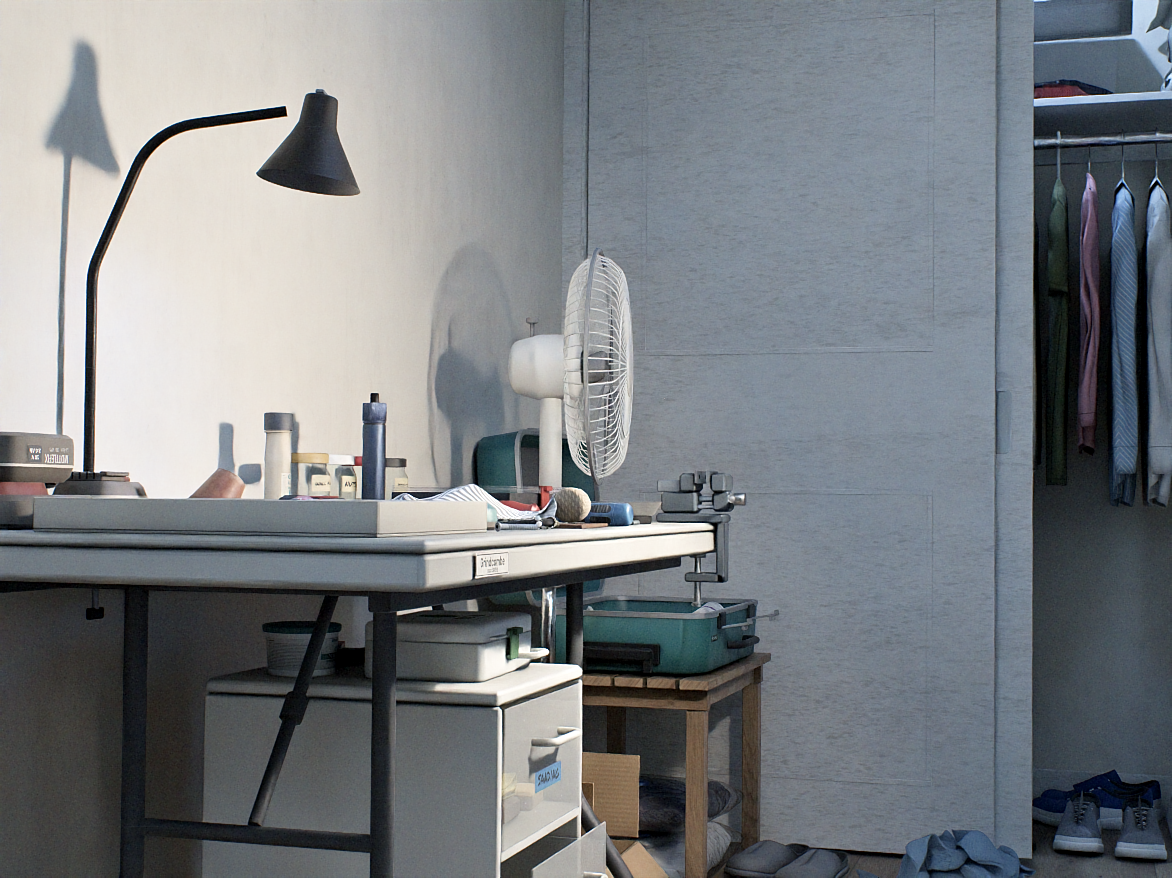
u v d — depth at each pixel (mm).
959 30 3604
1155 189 3779
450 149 3155
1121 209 3679
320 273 2620
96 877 2029
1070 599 4196
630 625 3140
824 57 3688
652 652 3105
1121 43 4199
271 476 2286
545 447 2904
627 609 3655
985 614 3552
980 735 3548
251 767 1928
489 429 3363
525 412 3579
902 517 3609
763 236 3716
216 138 2307
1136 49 4189
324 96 1995
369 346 2800
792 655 3670
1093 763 4169
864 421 3639
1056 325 3750
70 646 1977
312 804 1904
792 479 3681
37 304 1914
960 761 3558
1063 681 4195
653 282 3787
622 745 3667
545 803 1992
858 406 3643
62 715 1961
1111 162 4193
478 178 3301
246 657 2391
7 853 1862
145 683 1780
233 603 2354
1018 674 3571
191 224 2243
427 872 1861
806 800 3652
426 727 1866
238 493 1838
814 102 3691
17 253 1878
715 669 3267
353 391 2739
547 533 1713
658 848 3259
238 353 2367
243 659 2383
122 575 1475
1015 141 3606
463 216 3222
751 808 3569
